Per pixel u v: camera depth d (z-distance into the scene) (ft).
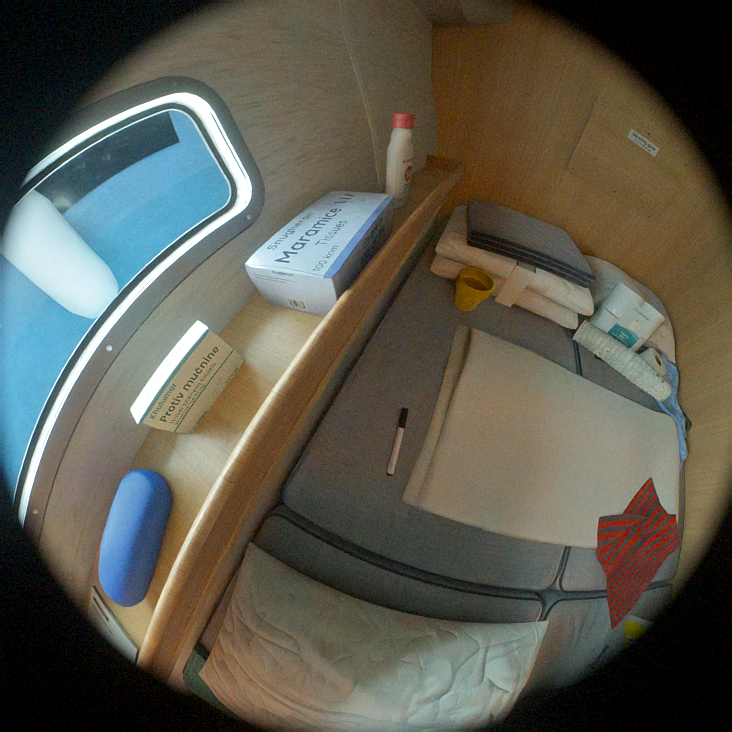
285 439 0.502
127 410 0.430
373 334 1.661
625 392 1.262
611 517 0.761
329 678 0.268
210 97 0.283
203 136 0.392
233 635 0.366
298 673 0.270
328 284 0.538
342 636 0.443
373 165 1.164
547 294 1.441
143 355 0.463
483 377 1.272
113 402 0.383
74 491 0.222
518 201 2.233
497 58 0.796
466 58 0.932
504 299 1.720
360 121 0.863
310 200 0.870
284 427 0.464
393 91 0.953
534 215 2.267
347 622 0.511
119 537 0.216
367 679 0.274
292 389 0.438
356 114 0.813
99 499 0.303
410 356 1.526
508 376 1.264
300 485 1.104
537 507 0.934
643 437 0.939
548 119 1.137
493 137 1.674
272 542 0.917
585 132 0.967
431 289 1.885
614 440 1.013
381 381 1.437
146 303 0.427
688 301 1.054
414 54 0.864
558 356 1.501
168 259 0.477
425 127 1.574
